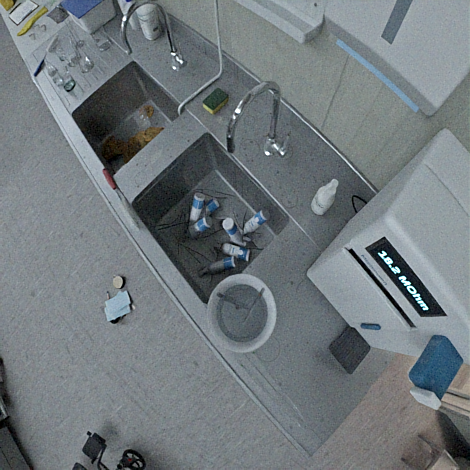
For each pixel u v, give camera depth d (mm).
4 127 2178
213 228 1177
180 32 1097
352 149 802
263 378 768
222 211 1194
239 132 969
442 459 1145
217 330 492
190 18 981
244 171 958
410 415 1470
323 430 720
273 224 1091
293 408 742
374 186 819
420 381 353
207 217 1057
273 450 1471
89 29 1139
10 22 1336
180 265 1065
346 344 754
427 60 322
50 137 2089
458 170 352
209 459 1466
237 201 1203
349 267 511
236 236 1039
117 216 900
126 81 1160
